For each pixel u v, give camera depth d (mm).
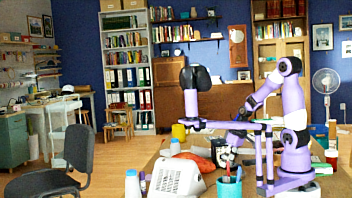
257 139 1080
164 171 1279
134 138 5762
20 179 2463
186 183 1224
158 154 1879
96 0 6122
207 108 5644
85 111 5927
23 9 5435
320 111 5715
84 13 6188
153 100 5836
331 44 5543
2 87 4705
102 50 5870
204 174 1513
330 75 5257
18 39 4951
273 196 1235
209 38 5640
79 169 2468
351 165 2337
